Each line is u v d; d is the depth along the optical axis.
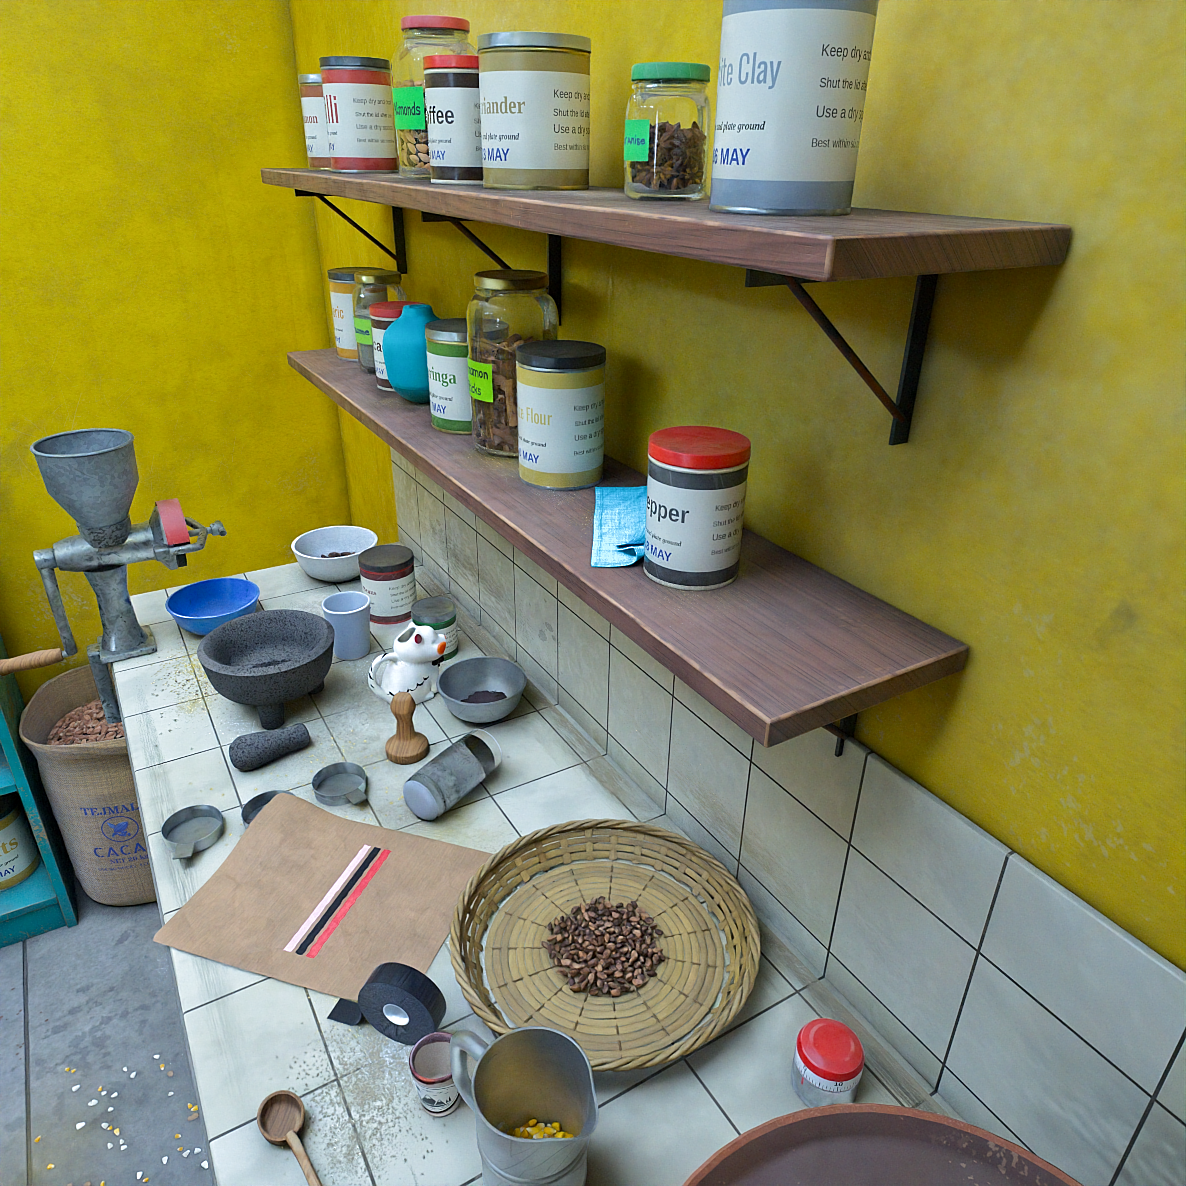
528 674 1.481
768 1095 0.827
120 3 1.694
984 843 0.714
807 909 0.945
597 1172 0.762
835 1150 0.661
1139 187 0.518
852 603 0.756
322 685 1.417
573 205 0.667
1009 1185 0.640
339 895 1.036
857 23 0.542
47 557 1.403
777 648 0.686
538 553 0.861
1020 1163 0.646
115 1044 1.793
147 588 2.160
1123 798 0.614
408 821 1.154
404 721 1.247
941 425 0.675
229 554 2.231
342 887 1.047
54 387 1.890
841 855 0.875
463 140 0.959
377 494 2.085
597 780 1.234
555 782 1.230
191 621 1.519
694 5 0.804
